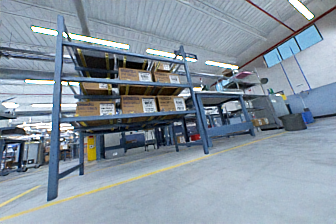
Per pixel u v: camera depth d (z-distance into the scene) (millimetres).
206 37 5208
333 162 555
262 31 5359
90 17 3682
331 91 4119
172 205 432
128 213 430
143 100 1313
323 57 4229
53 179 728
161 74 1527
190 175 712
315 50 4383
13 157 4317
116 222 391
